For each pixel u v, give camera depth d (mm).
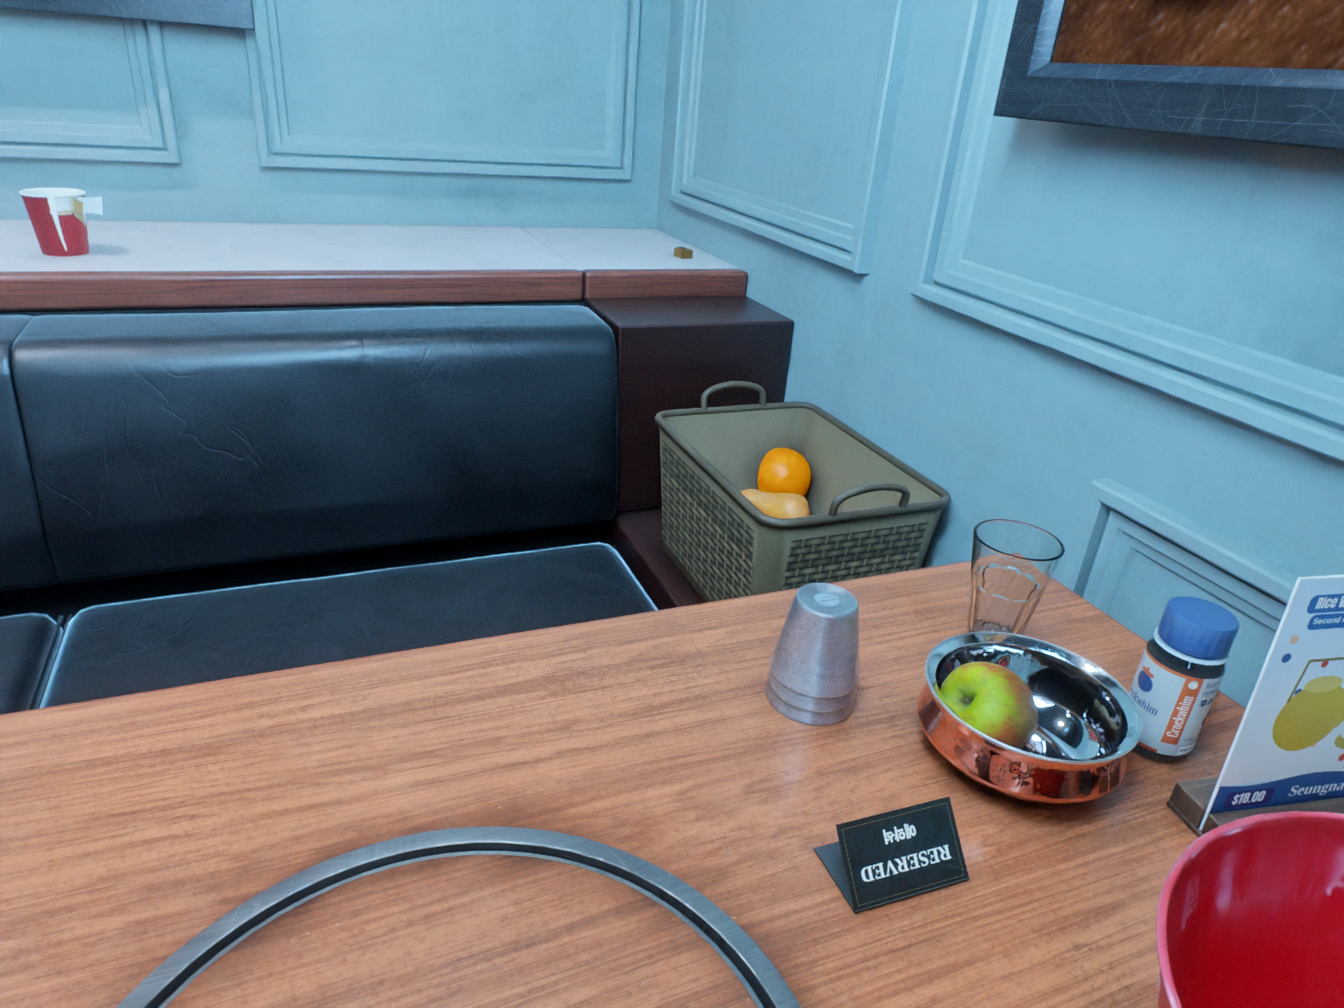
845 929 553
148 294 1359
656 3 1933
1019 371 1113
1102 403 1002
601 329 1480
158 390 1234
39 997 476
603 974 514
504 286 1562
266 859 568
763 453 1538
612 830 611
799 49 1496
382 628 1273
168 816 593
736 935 543
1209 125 765
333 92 1775
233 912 531
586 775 657
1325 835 464
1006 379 1135
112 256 1451
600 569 1477
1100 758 619
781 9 1535
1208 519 897
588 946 530
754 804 644
